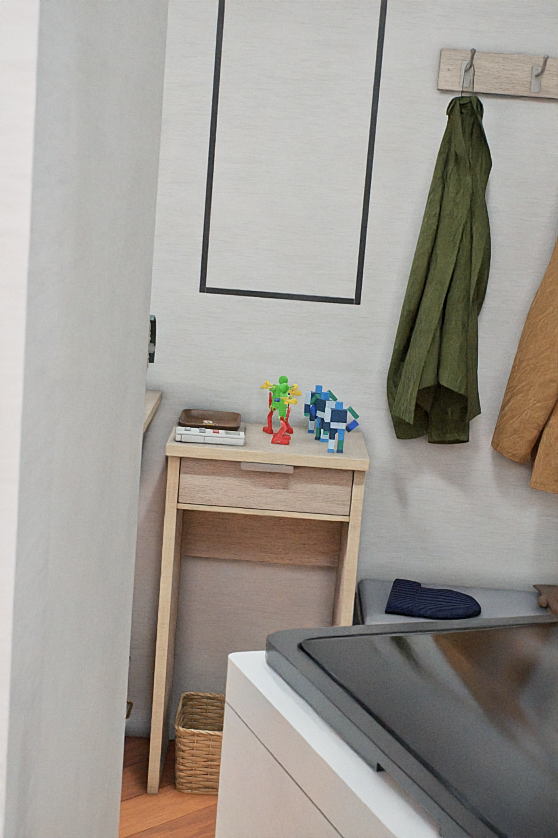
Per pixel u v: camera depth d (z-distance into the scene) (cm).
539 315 309.6
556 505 326.8
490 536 328.4
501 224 314.6
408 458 324.9
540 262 316.2
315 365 320.9
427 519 327.7
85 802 100.2
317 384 321.8
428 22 306.4
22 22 58.6
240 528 324.2
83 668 92.6
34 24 58.6
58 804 85.1
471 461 325.0
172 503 296.4
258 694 128.7
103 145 82.3
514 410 313.6
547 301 307.9
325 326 319.2
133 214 101.8
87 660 94.6
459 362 305.1
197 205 314.2
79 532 85.1
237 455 292.3
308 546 324.9
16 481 62.3
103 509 97.2
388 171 312.5
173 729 338.0
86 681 94.9
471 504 326.9
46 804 79.8
